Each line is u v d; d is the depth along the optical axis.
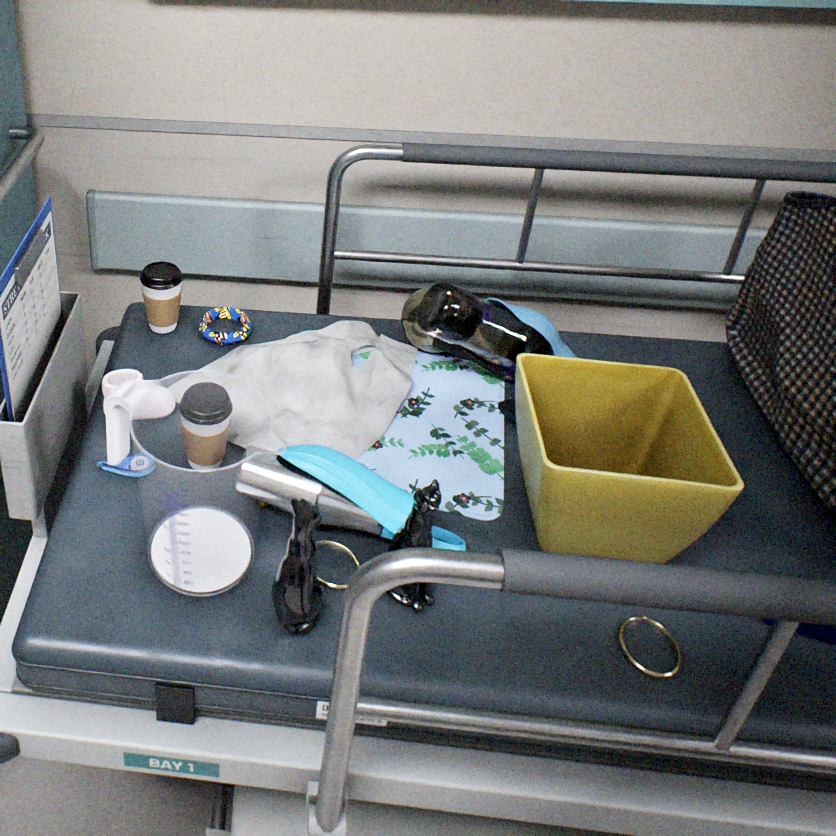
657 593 0.588
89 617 0.868
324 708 0.823
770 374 1.129
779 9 1.198
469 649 0.837
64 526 0.972
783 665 0.822
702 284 1.399
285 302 1.546
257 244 1.464
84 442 1.096
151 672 0.832
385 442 1.089
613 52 1.256
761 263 1.167
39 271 1.040
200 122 1.387
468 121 1.336
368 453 1.071
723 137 1.299
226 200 1.439
